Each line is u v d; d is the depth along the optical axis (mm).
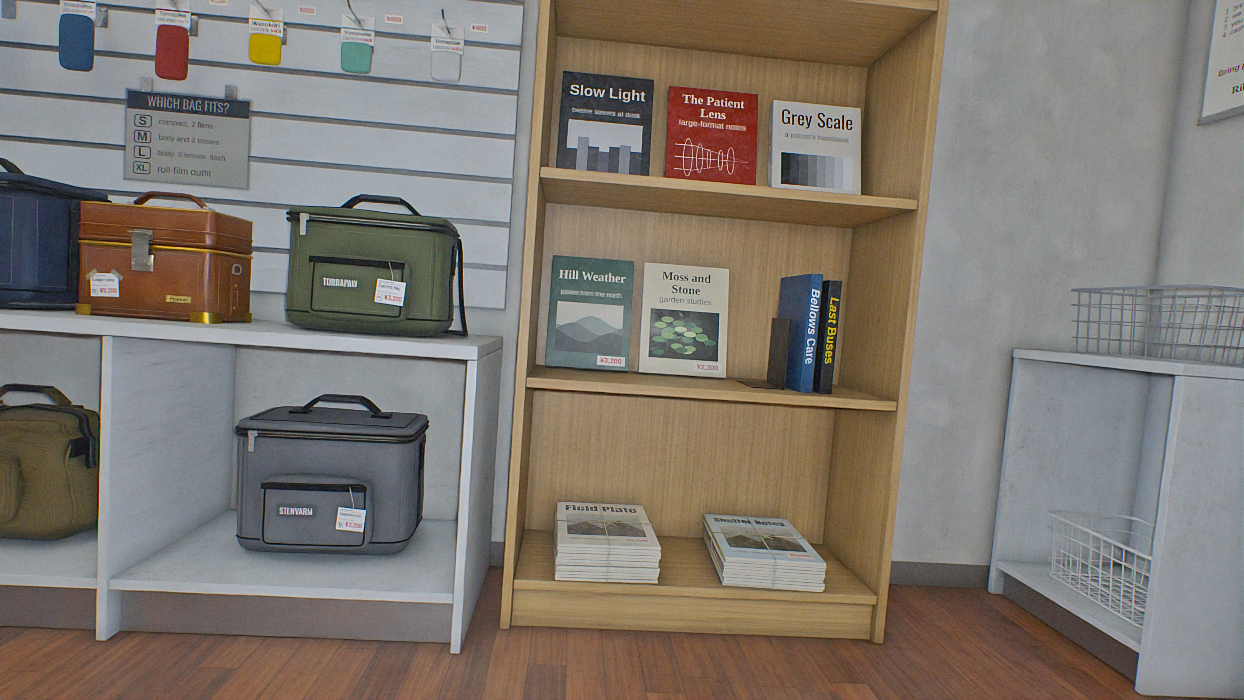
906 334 1249
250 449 1200
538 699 1025
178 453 1269
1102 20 1540
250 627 1148
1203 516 1151
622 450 1526
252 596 1144
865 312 1427
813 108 1469
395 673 1067
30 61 1373
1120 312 1593
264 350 1469
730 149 1439
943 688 1144
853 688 1123
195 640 1122
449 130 1447
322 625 1156
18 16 1366
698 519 1549
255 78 1404
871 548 1325
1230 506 1153
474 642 1183
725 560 1274
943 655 1263
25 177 1138
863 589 1312
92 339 1444
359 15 1409
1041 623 1440
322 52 1409
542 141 1206
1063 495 1582
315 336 1081
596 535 1301
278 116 1421
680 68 1473
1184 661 1168
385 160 1434
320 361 1479
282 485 1182
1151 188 1577
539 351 1497
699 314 1467
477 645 1173
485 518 1386
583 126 1422
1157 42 1552
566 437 1515
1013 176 1553
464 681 1059
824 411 1551
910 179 1271
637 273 1499
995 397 1588
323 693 1000
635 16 1326
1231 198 1419
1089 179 1565
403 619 1164
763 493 1555
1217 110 1448
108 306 1168
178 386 1254
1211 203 1464
